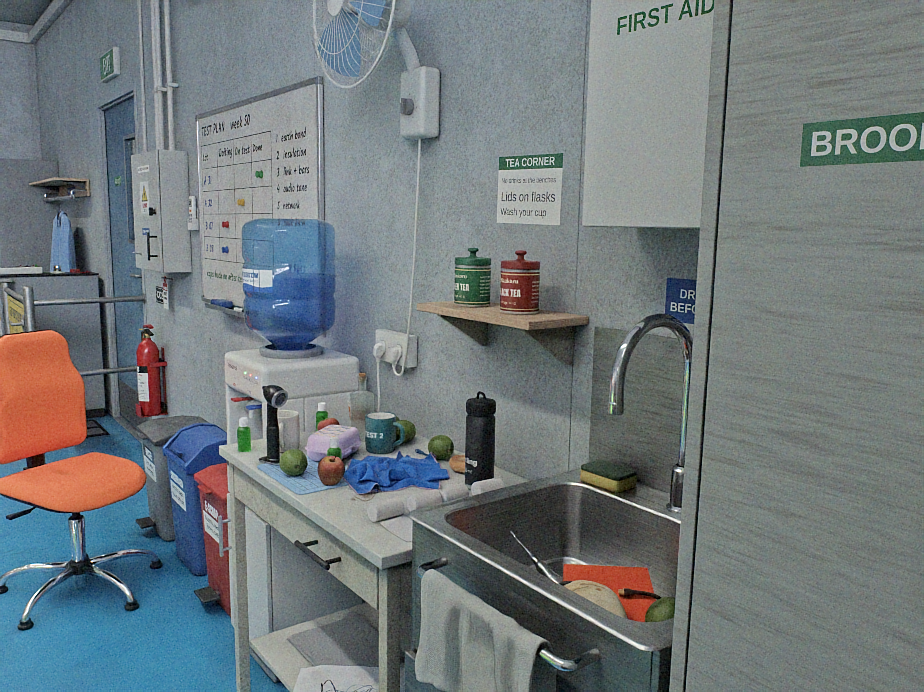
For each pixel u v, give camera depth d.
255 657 2.321
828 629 0.734
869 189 0.671
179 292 3.780
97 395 5.145
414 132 1.916
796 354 0.739
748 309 0.776
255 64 2.818
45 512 3.476
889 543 0.681
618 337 1.499
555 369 1.662
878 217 0.667
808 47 0.704
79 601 2.671
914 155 0.639
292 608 2.214
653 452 1.452
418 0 1.960
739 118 0.767
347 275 2.380
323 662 1.937
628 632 0.937
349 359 2.224
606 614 0.982
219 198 3.188
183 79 3.480
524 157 1.682
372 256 2.248
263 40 2.744
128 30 4.151
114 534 3.248
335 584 2.293
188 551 2.896
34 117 6.620
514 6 1.673
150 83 3.898
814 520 0.737
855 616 0.712
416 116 1.901
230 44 2.997
